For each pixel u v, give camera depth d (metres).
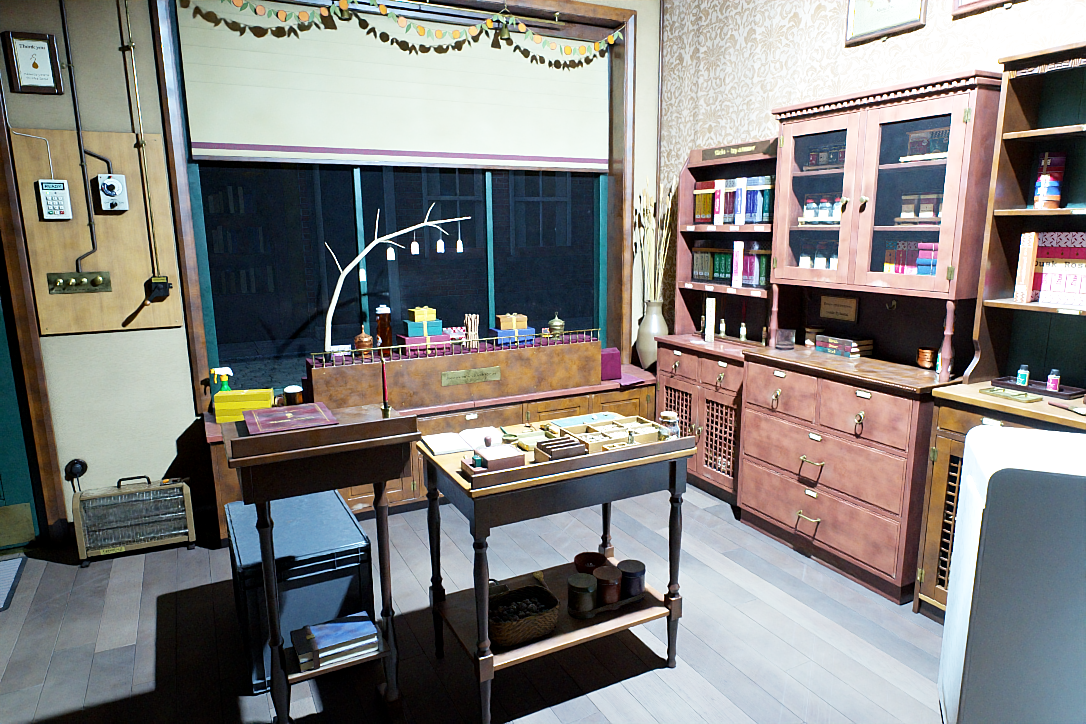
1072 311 2.212
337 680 2.254
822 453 2.898
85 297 3.092
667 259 4.382
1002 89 2.328
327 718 2.080
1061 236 2.323
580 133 4.249
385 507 1.926
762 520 3.283
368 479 1.754
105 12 2.965
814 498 2.961
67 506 3.217
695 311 4.088
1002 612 1.676
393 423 1.738
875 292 2.761
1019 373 2.438
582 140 4.264
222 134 3.373
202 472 3.458
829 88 3.191
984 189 2.449
